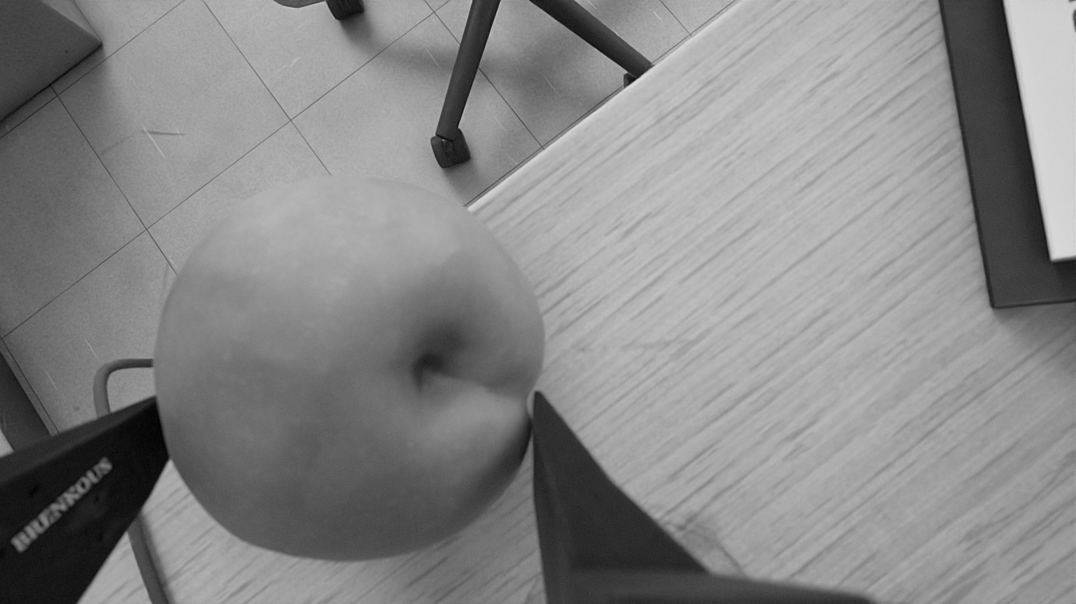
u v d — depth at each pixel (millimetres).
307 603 163
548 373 165
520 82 956
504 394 115
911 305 160
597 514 80
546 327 166
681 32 946
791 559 155
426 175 950
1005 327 157
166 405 100
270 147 975
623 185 169
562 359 165
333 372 90
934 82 166
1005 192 155
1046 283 149
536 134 945
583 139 171
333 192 104
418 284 96
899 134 165
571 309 166
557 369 165
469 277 105
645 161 169
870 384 158
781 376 160
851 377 159
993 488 153
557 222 169
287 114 979
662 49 945
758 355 161
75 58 1002
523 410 119
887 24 169
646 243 167
